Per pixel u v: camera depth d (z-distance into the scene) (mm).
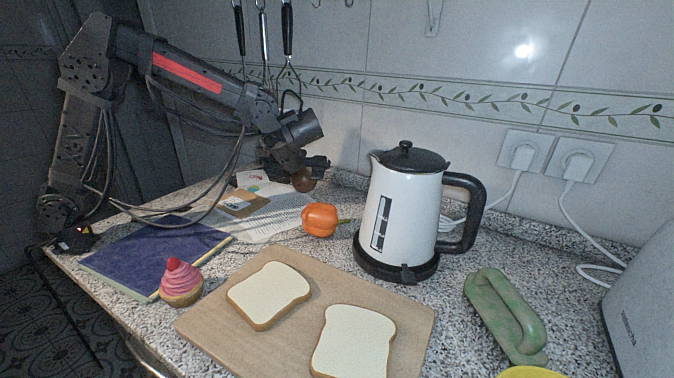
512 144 585
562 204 557
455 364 379
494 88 571
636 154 501
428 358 385
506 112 576
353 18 661
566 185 540
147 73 427
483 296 439
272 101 493
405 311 433
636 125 486
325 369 339
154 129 1965
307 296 441
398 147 510
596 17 461
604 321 433
